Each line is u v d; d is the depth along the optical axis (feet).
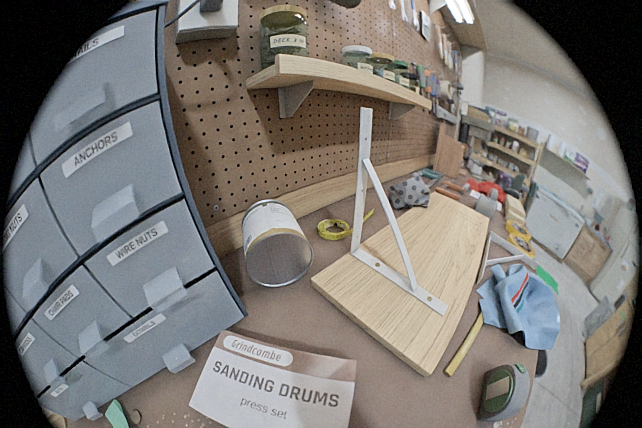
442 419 0.481
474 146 4.670
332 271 1.063
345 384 0.535
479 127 3.437
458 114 2.900
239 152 0.954
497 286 0.870
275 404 0.481
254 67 0.671
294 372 0.570
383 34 0.902
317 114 1.141
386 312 0.853
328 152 1.415
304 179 1.408
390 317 0.831
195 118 0.663
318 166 1.429
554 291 3.671
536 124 3.953
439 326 0.766
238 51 0.547
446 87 1.791
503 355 0.616
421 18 0.867
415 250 1.182
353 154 1.619
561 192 4.387
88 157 0.167
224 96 0.690
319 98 1.065
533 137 4.207
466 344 0.702
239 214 1.195
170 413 0.473
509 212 1.649
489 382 0.496
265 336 0.835
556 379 1.532
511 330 0.644
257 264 0.908
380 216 1.624
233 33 0.445
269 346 0.642
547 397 1.366
